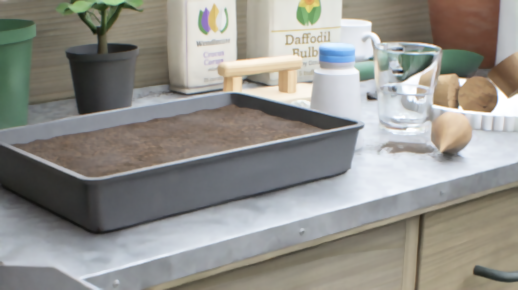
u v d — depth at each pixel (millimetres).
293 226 764
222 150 821
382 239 895
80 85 1092
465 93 1117
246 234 733
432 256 956
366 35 1392
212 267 720
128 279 670
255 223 754
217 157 761
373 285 907
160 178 735
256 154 795
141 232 731
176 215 770
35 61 1169
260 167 805
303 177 848
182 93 1237
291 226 762
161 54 1293
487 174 921
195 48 1210
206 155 758
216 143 843
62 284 532
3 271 593
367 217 821
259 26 1276
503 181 943
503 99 1236
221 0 1214
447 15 1460
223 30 1231
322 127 916
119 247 699
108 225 720
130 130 898
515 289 1085
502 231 1029
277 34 1266
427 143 1010
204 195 775
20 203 798
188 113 975
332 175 877
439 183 874
